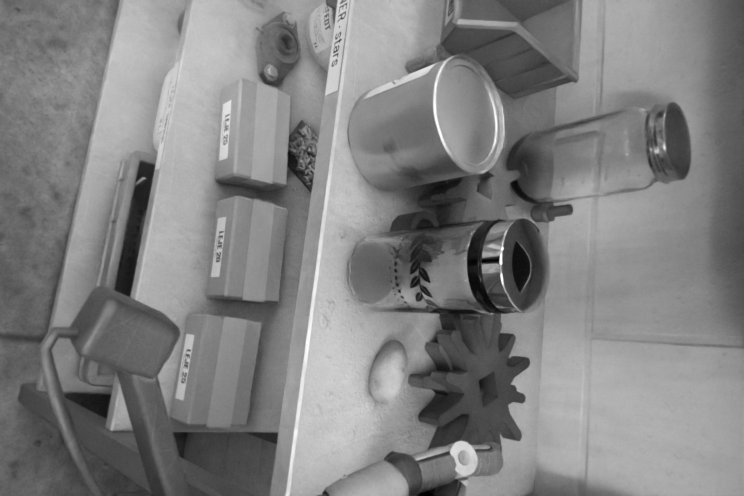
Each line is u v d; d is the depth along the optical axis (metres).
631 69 0.682
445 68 0.424
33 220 1.143
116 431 0.714
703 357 0.559
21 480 1.100
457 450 0.242
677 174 0.523
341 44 0.492
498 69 0.604
